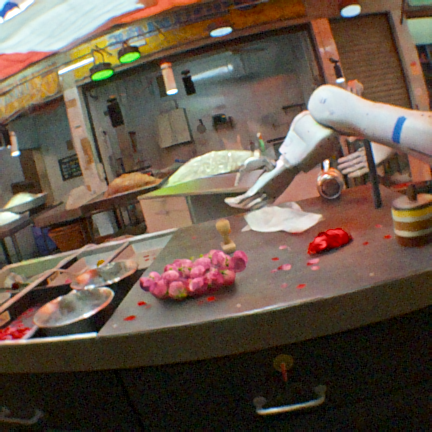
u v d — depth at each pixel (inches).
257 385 23.52
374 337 22.03
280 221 39.50
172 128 273.92
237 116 278.70
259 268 28.68
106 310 26.85
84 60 175.88
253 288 25.21
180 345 22.80
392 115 24.13
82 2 104.88
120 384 24.70
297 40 225.54
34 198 187.48
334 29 178.03
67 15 108.00
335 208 40.26
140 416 25.17
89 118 201.61
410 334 21.76
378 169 150.07
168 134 275.37
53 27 110.19
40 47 122.81
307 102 260.83
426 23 208.01
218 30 146.59
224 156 148.38
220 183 78.28
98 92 223.71
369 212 35.12
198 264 27.12
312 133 29.51
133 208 281.73
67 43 131.31
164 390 24.34
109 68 146.86
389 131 24.31
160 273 33.75
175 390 24.24
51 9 99.71
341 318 21.41
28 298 39.84
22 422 25.22
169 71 149.98
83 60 175.92
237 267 26.22
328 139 28.92
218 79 274.09
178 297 24.65
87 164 200.04
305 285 23.37
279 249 31.87
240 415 24.24
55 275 46.98
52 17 104.21
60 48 135.64
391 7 165.32
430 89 218.04
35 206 190.17
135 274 34.27
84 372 24.78
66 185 303.33
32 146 285.60
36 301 40.71
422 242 23.18
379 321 21.77
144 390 24.53
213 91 276.41
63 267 49.53
